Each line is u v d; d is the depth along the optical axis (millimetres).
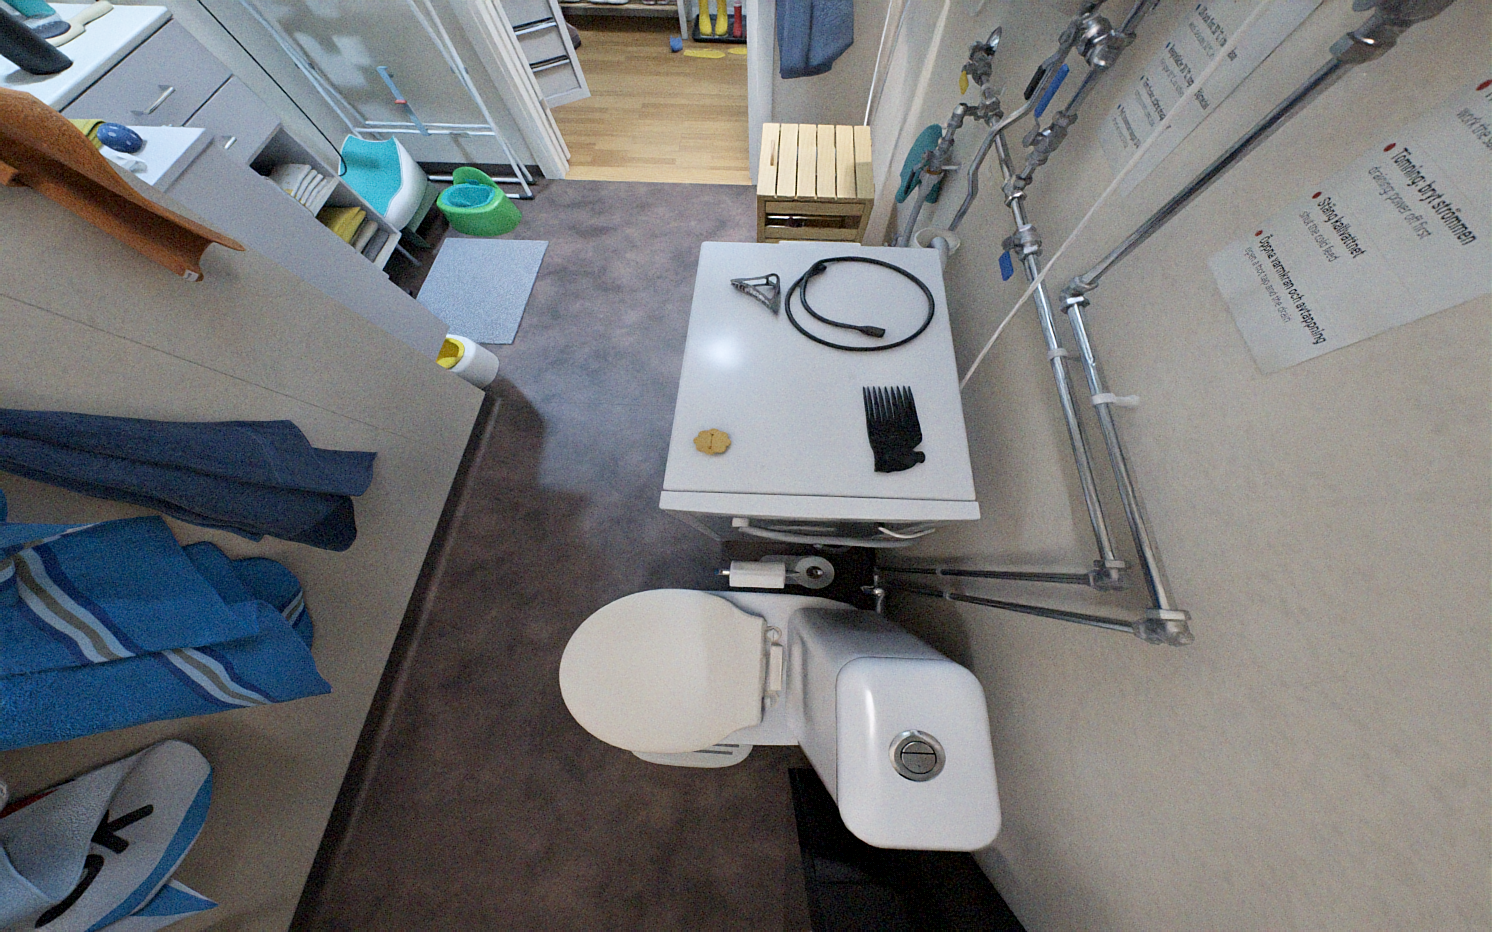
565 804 1069
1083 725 440
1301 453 275
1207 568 328
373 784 1081
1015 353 602
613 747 1117
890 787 453
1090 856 421
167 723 712
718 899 1002
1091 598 440
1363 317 249
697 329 627
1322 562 262
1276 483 287
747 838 1046
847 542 656
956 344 795
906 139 1198
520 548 1320
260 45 1416
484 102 1682
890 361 607
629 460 1440
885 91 1485
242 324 781
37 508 571
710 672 800
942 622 783
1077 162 500
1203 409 338
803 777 843
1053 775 478
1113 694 406
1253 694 293
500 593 1267
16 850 550
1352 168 258
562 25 1970
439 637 1218
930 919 513
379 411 1067
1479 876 199
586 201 1948
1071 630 465
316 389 915
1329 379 264
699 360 605
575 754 1110
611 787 1083
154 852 658
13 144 531
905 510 520
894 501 525
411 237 1764
